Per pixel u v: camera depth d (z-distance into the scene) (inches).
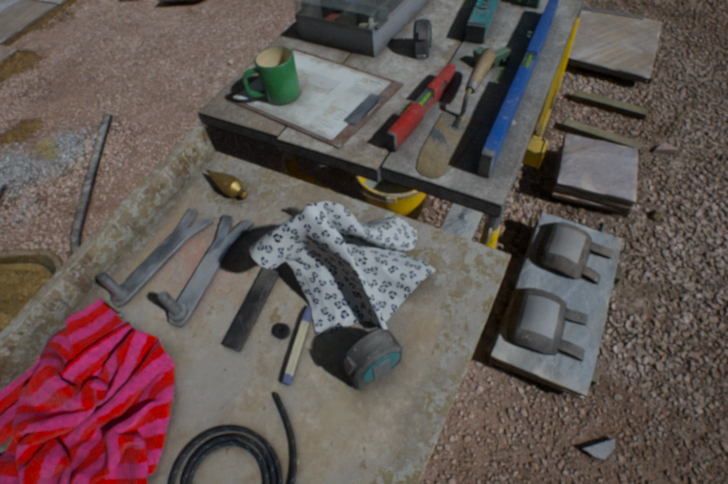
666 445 44.33
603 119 74.47
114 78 101.47
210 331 23.98
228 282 25.73
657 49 85.10
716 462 42.62
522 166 70.09
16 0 138.44
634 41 81.84
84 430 20.59
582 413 47.36
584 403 48.07
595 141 64.92
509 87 34.02
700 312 52.25
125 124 89.73
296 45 41.15
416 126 32.24
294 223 20.45
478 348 53.52
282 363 22.45
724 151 67.32
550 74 34.51
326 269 22.90
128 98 95.29
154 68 101.28
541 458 45.38
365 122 33.33
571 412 47.70
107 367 22.24
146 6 123.44
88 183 49.55
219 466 19.77
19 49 119.42
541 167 69.52
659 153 68.38
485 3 38.51
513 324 49.36
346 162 31.42
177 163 29.74
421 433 19.69
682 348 50.11
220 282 25.79
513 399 49.49
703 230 58.97
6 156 88.89
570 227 55.05
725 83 76.83
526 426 47.57
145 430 20.64
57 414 20.45
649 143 69.93
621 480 42.87
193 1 121.05
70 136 89.72
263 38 103.17
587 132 70.92
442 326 22.64
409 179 29.97
